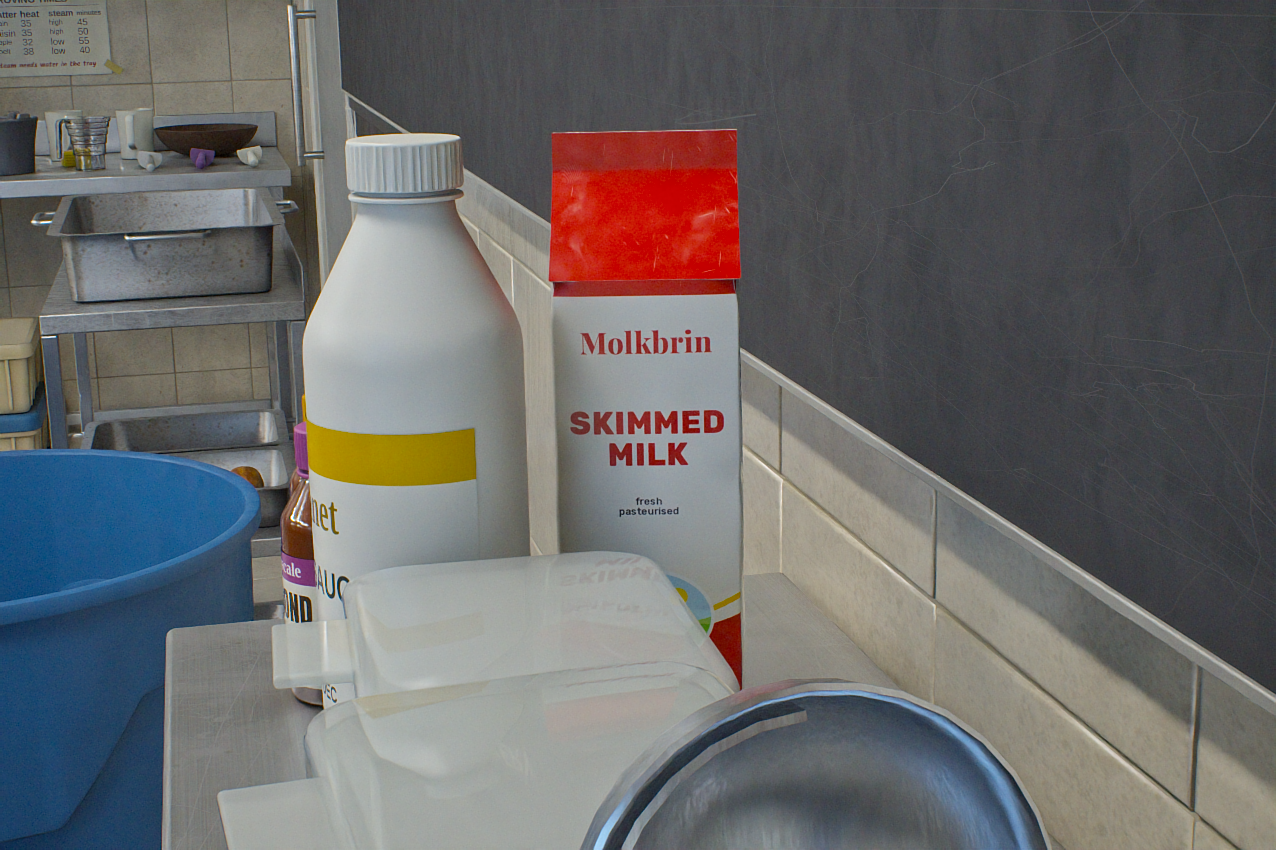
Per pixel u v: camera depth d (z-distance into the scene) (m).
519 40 1.476
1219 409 0.492
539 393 1.636
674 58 1.013
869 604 0.837
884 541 0.812
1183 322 0.506
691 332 0.665
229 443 3.203
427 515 0.611
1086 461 0.569
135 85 4.848
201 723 0.762
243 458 2.945
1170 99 0.505
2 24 4.737
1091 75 0.548
